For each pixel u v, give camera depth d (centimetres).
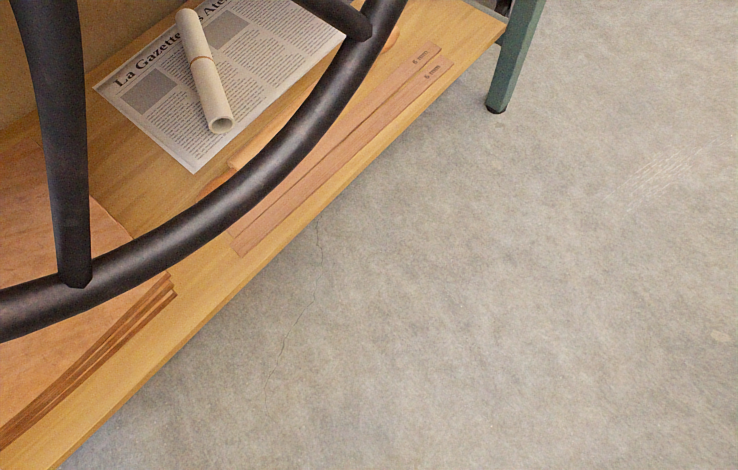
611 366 74.3
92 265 23.3
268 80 75.7
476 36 76.3
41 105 15.9
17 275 59.4
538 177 89.8
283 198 65.7
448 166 92.5
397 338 79.1
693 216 83.8
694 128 91.5
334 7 23.6
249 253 63.2
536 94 98.1
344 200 91.2
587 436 70.4
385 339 79.2
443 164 92.8
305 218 64.7
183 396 78.0
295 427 74.5
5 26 74.8
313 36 79.1
